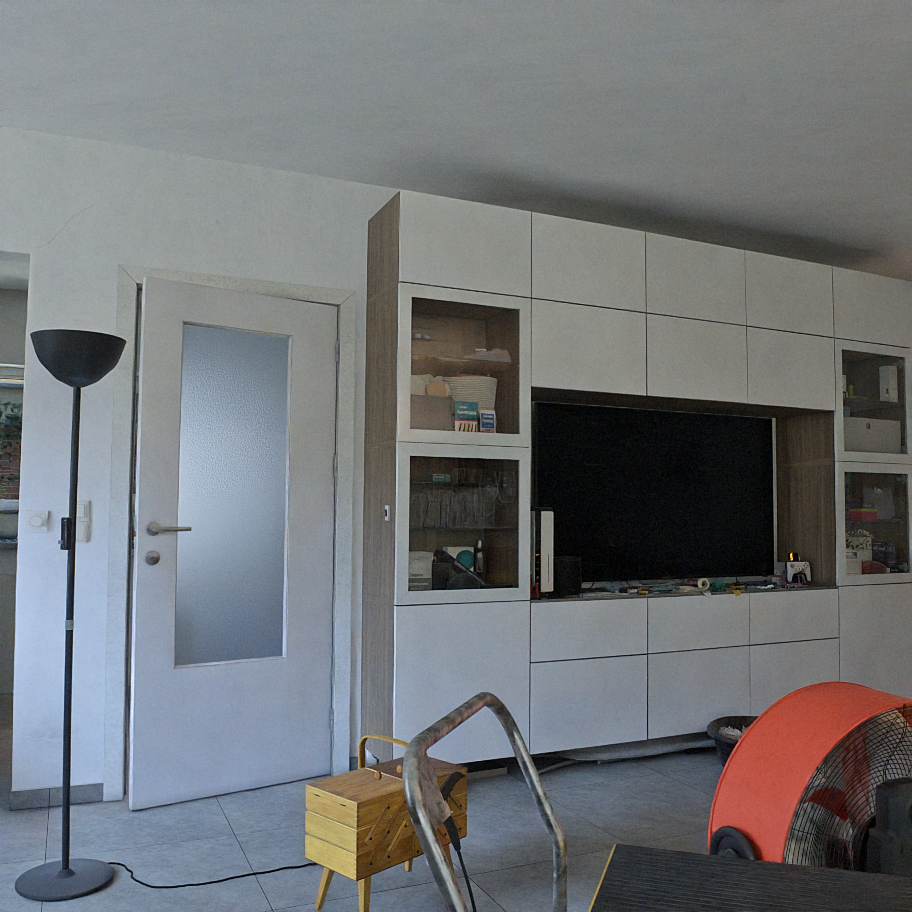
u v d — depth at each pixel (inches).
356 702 143.66
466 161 139.20
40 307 126.70
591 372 146.69
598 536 158.21
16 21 97.98
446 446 134.76
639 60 106.77
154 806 123.89
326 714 141.17
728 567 170.55
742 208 158.98
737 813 67.57
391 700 130.33
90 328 129.47
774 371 164.09
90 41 102.66
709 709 153.51
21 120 123.93
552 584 145.79
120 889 96.80
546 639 140.39
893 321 179.03
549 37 101.80
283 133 129.00
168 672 126.07
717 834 67.26
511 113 121.95
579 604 143.33
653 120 123.46
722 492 170.88
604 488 159.29
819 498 173.60
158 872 101.75
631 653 147.14
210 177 138.11
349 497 144.43
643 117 122.56
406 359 132.76
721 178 144.74
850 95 114.42
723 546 170.28
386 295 138.48
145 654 124.21
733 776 69.72
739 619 157.39
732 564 171.01
